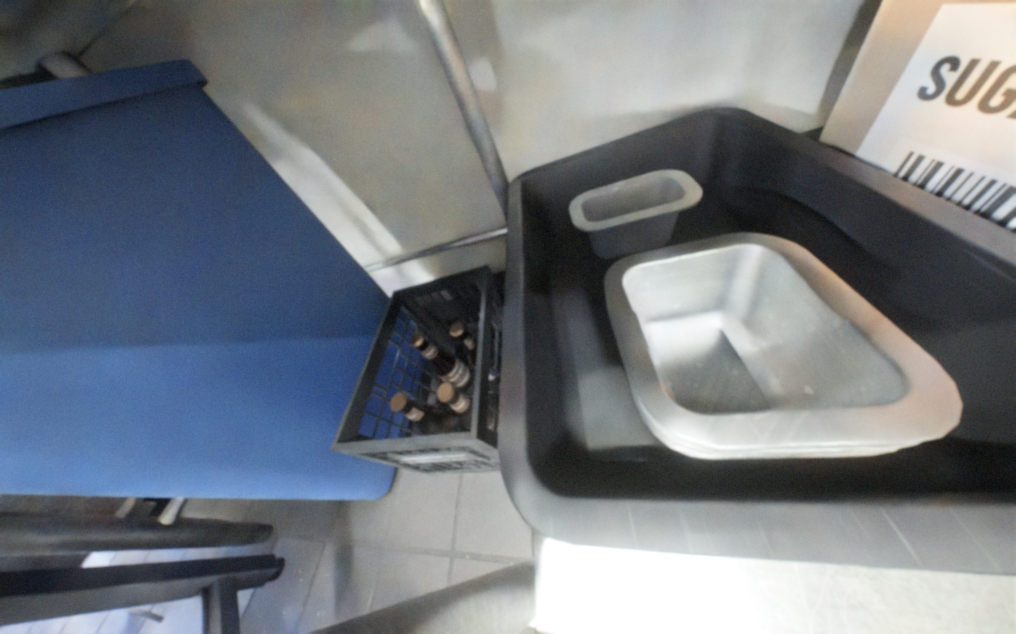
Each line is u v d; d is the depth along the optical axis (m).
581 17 0.463
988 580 0.162
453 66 0.421
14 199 0.227
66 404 0.233
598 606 0.214
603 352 0.347
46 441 0.221
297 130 0.625
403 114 0.590
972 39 0.187
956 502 0.118
